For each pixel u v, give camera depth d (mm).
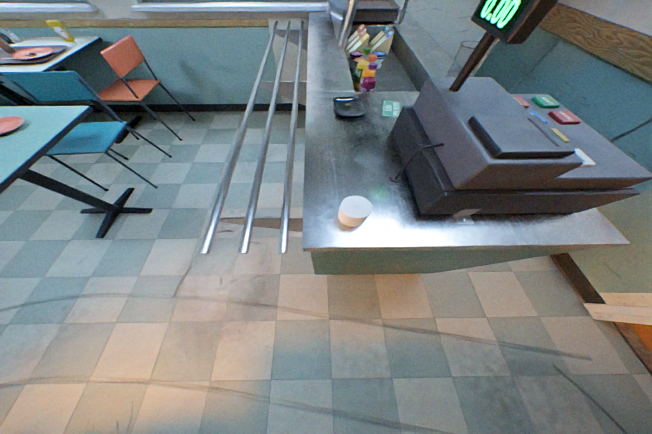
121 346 1021
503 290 1171
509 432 851
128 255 1291
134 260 1272
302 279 1207
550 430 854
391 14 1196
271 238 1358
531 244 417
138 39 1587
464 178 343
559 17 1202
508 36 285
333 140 608
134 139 1952
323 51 997
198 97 2064
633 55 926
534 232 433
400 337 1042
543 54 1308
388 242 420
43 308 1118
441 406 896
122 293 1162
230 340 1034
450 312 1107
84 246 1326
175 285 1187
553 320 1085
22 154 790
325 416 878
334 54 976
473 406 896
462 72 382
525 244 417
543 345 1022
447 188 373
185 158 1801
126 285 1187
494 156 302
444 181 383
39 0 1418
